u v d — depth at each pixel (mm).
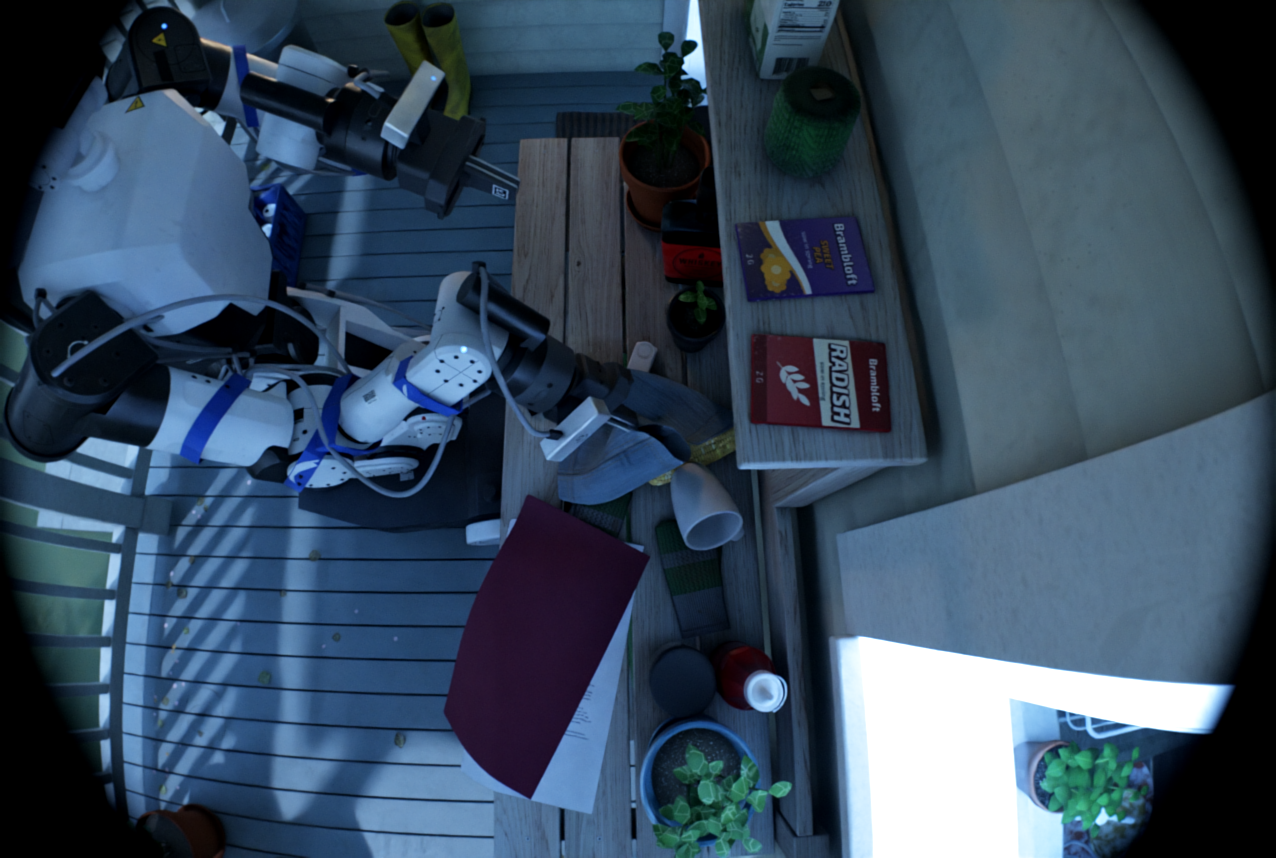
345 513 1509
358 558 1642
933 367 459
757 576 813
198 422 554
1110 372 268
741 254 481
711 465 859
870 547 550
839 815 651
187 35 589
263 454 627
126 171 503
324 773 1464
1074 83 280
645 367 885
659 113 791
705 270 899
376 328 1012
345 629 1580
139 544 1632
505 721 750
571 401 651
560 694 763
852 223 491
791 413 439
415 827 1430
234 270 637
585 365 669
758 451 435
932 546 433
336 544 1650
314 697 1522
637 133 815
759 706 591
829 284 473
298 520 1668
